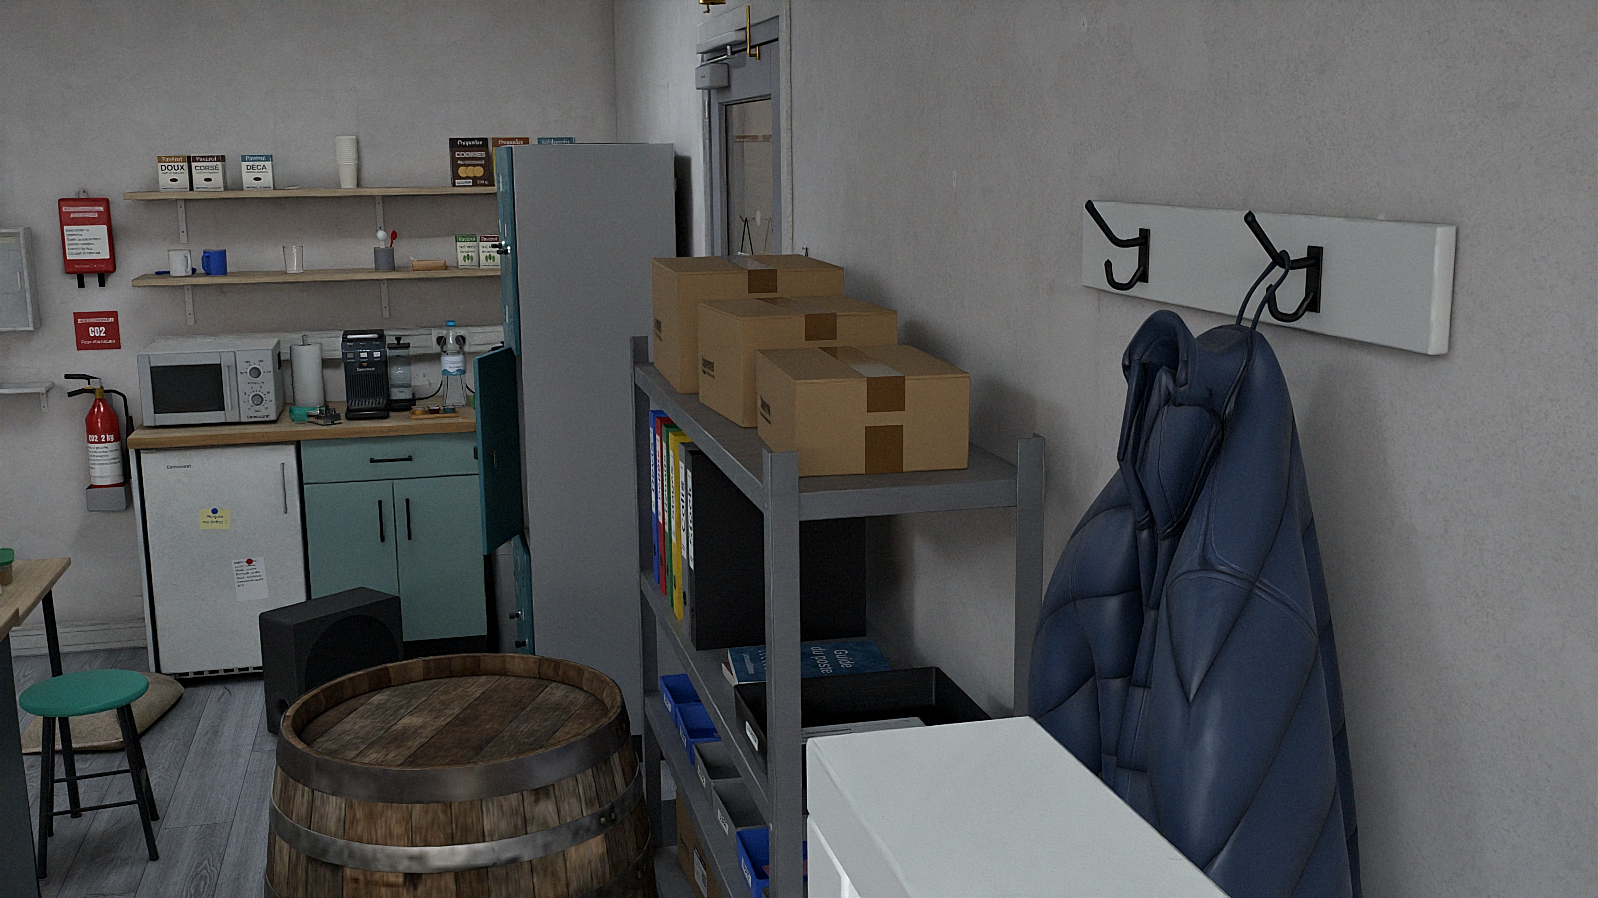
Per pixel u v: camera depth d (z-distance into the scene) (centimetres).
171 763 479.7
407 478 550.7
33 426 574.6
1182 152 162.3
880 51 263.1
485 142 576.5
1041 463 188.5
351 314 593.4
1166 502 134.9
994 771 36.6
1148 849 32.5
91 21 554.7
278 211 580.6
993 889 30.8
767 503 182.6
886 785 35.9
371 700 274.4
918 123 245.7
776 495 181.5
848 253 289.6
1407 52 125.0
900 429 191.9
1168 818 121.8
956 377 192.1
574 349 448.2
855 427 190.9
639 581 300.6
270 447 537.6
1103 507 144.9
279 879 247.9
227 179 574.5
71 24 553.4
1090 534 145.4
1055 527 200.8
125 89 561.2
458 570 559.9
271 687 496.1
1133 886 30.9
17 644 582.8
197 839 426.1
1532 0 110.8
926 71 240.5
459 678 285.3
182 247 575.2
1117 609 142.6
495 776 237.6
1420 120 123.8
